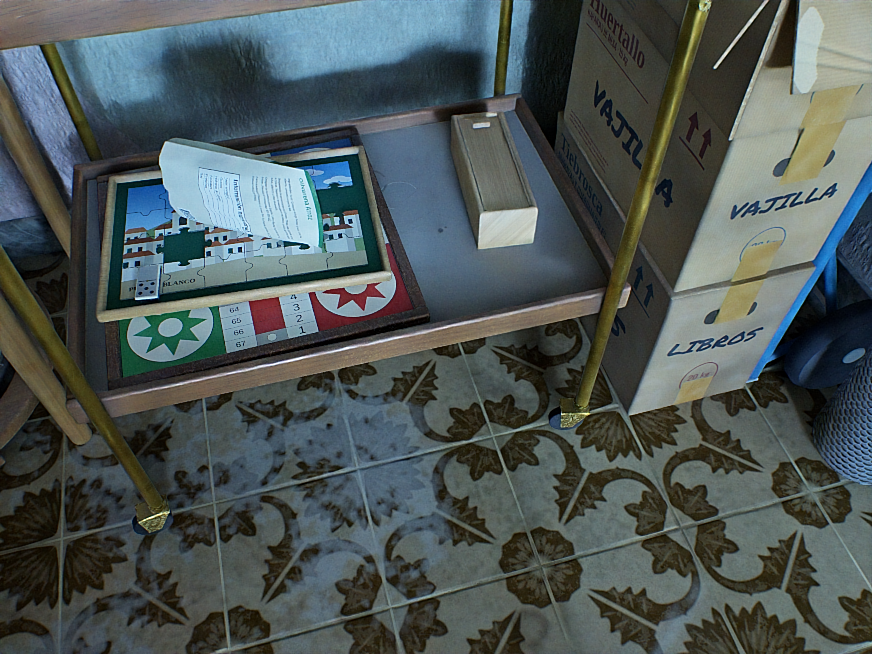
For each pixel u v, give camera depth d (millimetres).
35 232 1273
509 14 1021
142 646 916
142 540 998
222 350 841
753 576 974
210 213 898
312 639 923
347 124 1076
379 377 1160
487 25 1213
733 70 690
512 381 1157
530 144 1083
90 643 917
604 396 1142
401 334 844
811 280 970
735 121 704
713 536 1007
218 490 1043
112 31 499
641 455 1081
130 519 1016
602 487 1050
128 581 964
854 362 1098
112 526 1010
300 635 925
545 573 975
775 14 620
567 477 1059
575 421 1075
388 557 987
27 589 957
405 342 853
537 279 925
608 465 1071
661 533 1009
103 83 1116
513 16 1213
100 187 998
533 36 1251
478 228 930
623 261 818
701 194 802
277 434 1098
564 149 1136
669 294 906
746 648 919
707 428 1109
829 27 613
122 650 913
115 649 913
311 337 848
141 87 1137
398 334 844
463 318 859
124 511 1023
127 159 1025
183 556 985
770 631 932
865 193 852
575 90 1049
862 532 1011
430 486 1049
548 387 1151
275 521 1016
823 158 780
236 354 833
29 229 1265
